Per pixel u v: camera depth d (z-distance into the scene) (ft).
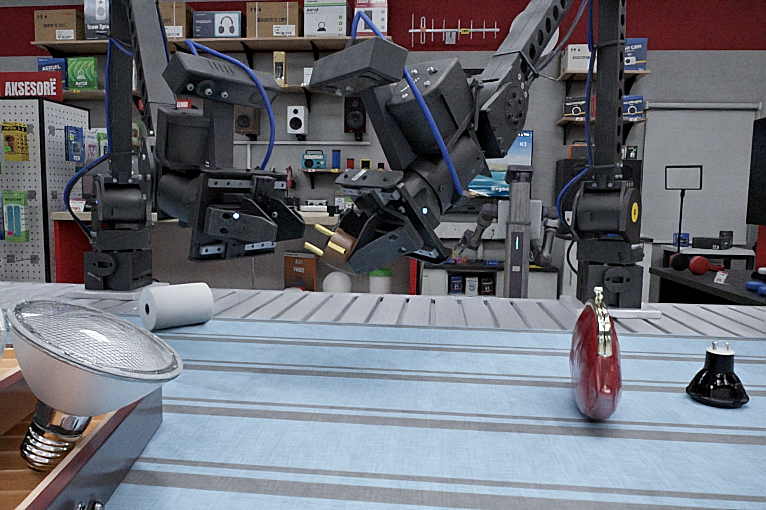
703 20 14.807
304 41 15.004
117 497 1.074
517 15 15.233
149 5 2.522
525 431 1.418
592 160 2.855
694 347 2.271
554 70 15.285
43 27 15.476
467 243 14.053
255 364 1.954
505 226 12.847
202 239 1.755
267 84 1.939
